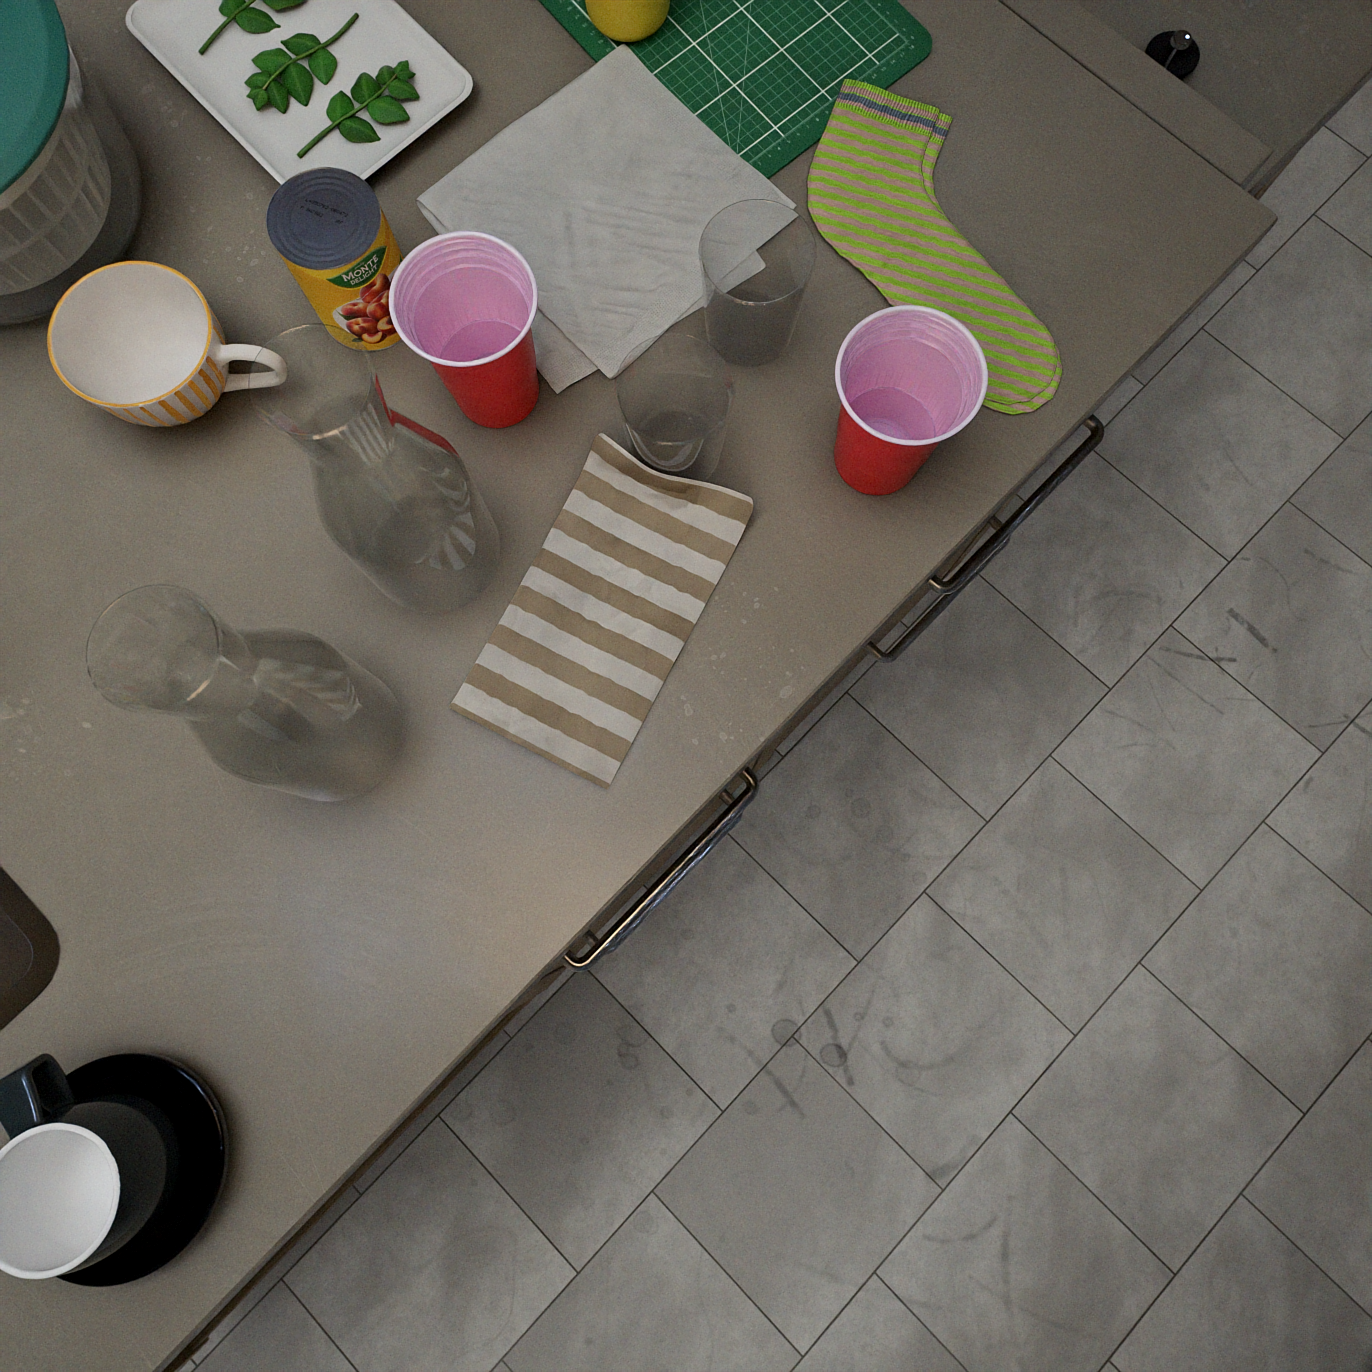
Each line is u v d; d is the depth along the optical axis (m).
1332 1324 1.438
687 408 0.756
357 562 0.733
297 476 0.747
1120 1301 1.444
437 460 0.749
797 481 0.744
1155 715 1.617
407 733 0.707
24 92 0.651
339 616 0.725
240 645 0.721
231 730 0.708
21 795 0.700
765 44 0.818
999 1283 1.450
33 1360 0.629
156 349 0.758
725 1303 1.446
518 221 0.785
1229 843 1.574
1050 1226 1.464
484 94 0.813
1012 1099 1.499
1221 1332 1.436
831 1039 1.518
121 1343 0.630
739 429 0.752
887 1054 1.513
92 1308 0.634
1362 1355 1.430
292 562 0.733
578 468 0.747
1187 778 1.596
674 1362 1.432
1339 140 1.828
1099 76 0.813
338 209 0.678
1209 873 1.565
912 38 0.817
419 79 0.809
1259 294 1.768
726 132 0.801
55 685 0.716
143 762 0.704
